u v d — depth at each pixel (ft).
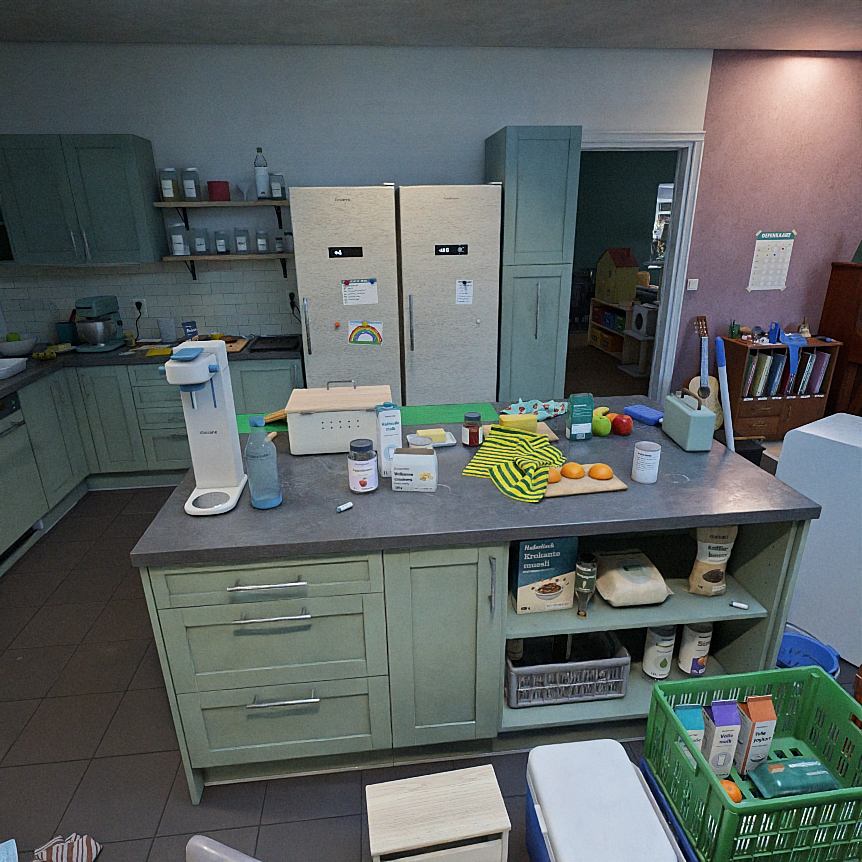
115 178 11.272
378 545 4.907
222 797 5.885
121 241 11.673
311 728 5.655
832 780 4.781
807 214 14.020
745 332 14.421
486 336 12.030
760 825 4.027
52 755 6.383
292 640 5.269
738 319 14.778
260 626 5.179
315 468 6.245
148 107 11.815
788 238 14.173
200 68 11.676
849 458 6.974
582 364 22.848
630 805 4.573
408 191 10.893
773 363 14.238
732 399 14.366
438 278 11.513
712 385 14.571
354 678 5.467
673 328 14.632
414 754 6.173
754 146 13.337
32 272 12.636
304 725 5.633
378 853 4.401
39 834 5.557
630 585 5.796
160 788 5.989
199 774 5.871
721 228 13.919
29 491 10.227
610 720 6.100
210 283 13.104
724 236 13.994
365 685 5.507
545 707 6.207
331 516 5.226
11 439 9.798
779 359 14.043
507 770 6.120
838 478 7.122
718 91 12.847
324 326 11.606
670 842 4.693
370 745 5.780
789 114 13.174
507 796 5.846
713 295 14.485
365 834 5.507
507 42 11.806
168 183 11.808
